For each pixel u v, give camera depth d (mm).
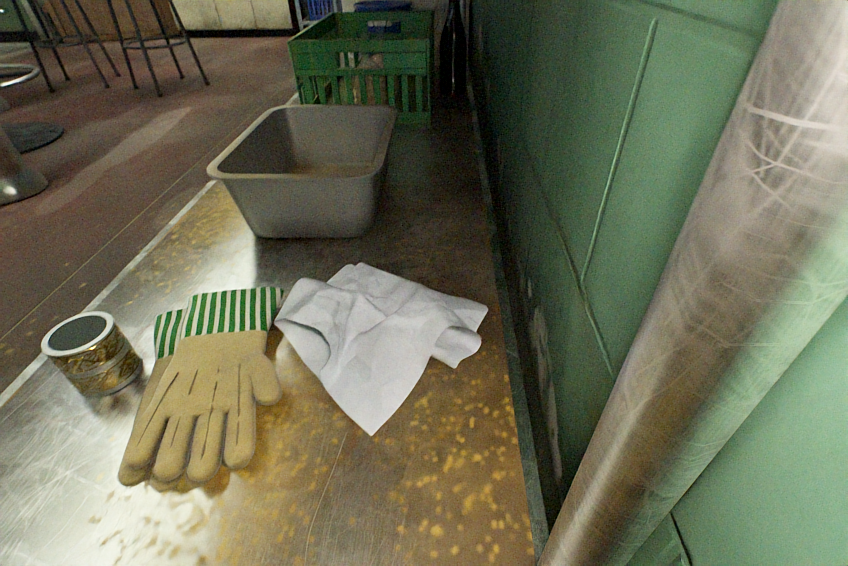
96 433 416
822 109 62
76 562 329
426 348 426
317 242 675
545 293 486
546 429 476
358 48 967
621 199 279
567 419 397
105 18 3534
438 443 402
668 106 222
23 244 1159
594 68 332
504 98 835
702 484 190
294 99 1291
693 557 196
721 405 100
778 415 147
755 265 78
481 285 585
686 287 92
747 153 73
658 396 108
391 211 749
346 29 1369
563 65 419
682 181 208
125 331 526
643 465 123
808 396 135
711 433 106
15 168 1344
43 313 939
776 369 92
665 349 101
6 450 403
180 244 675
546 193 485
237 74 2632
